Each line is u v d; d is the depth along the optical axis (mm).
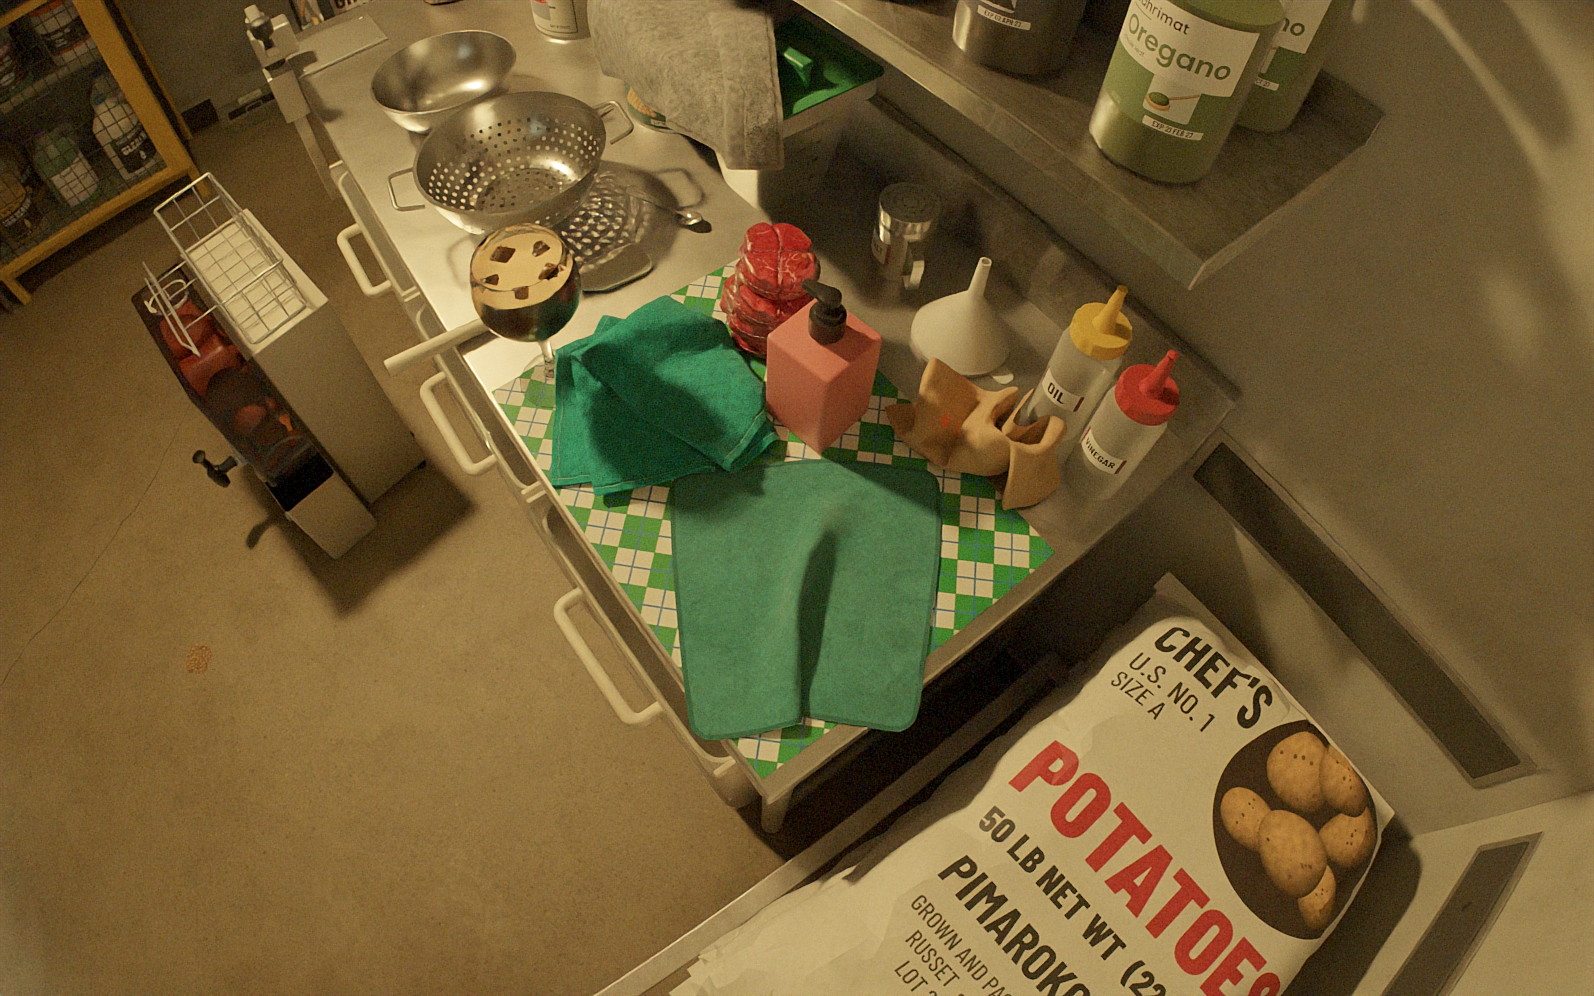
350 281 2146
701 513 796
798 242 824
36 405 1915
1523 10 374
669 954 1088
